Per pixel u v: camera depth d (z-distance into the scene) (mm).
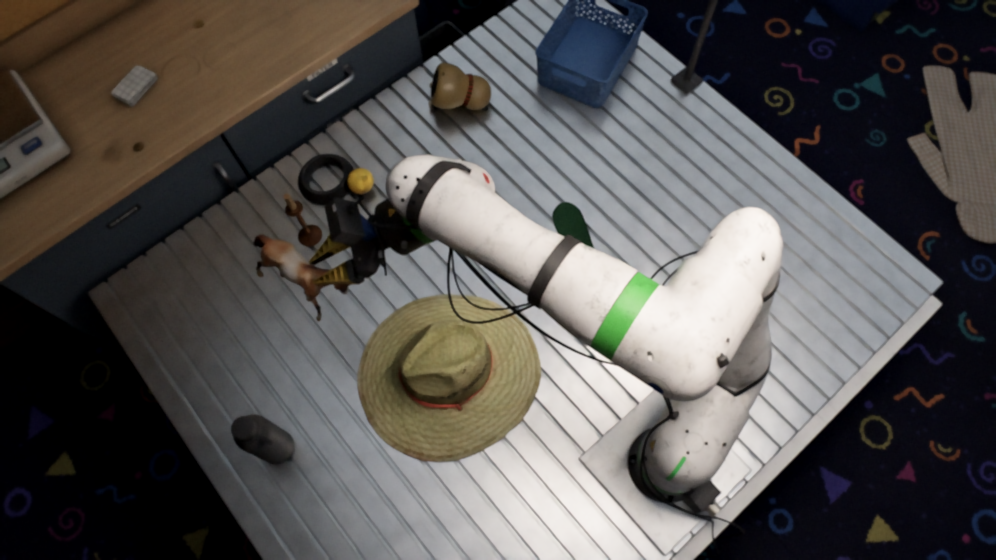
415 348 1398
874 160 2612
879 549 2080
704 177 1725
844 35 2849
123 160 1611
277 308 1612
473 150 1769
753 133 1773
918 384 2275
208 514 2161
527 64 1878
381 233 1162
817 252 1640
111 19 1783
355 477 1460
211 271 1654
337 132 1800
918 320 1572
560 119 1809
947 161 2595
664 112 1804
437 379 1391
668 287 940
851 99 2723
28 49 1692
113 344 1991
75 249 1636
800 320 1575
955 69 2773
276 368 1556
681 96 1822
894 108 2703
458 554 1397
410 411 1478
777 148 1754
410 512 1431
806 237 1661
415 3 1801
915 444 2199
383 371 1520
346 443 1488
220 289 1634
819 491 2150
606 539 1402
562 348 1561
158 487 2196
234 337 1599
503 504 1433
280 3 1789
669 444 1217
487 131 1793
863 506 2130
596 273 917
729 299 899
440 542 1407
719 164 1739
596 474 1437
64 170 1604
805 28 2867
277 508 1438
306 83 1766
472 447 1469
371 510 1434
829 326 1568
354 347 1572
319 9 1777
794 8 2910
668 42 2849
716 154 1751
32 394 2322
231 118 1657
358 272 1204
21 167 1549
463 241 979
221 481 1462
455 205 972
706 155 1750
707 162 1742
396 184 997
